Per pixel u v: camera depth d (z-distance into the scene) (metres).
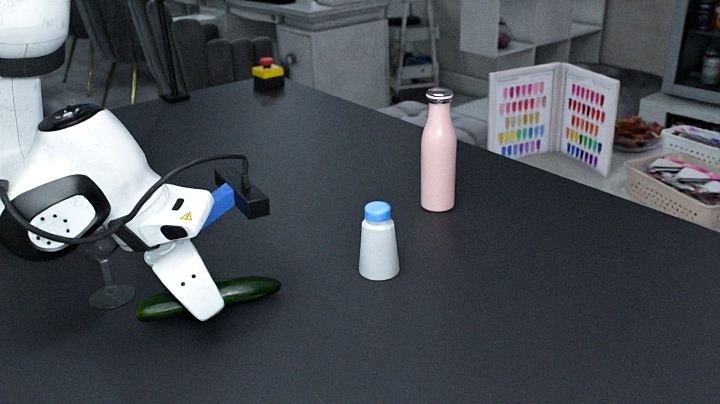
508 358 0.795
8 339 0.863
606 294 0.909
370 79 3.410
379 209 0.929
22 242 0.685
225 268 1.007
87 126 0.697
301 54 3.213
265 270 0.997
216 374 0.787
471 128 2.427
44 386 0.778
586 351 0.801
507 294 0.917
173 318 0.893
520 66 3.199
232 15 3.742
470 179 1.276
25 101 0.747
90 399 0.755
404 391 0.749
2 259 1.056
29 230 0.672
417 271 0.980
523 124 1.920
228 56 3.022
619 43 3.393
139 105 1.798
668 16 3.153
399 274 0.974
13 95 0.736
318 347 0.826
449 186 1.135
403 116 2.587
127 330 0.872
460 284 0.944
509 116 1.894
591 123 1.809
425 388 0.752
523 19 3.102
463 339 0.831
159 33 2.944
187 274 0.771
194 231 0.762
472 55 4.214
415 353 0.809
